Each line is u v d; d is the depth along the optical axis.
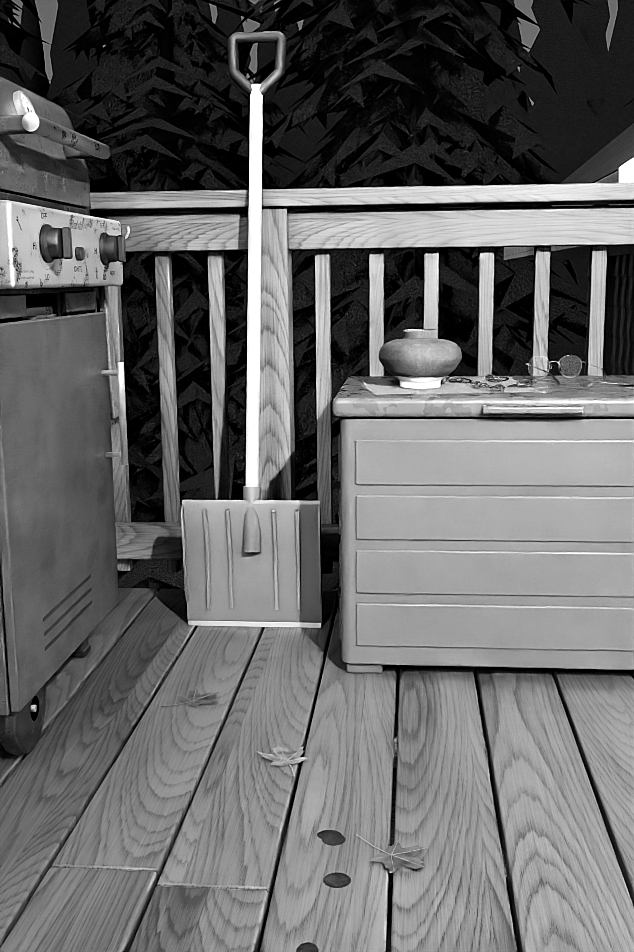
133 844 1.447
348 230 2.387
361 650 2.044
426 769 1.658
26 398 1.651
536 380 2.221
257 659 2.145
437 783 1.612
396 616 2.021
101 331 2.047
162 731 1.808
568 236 2.348
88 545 1.972
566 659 2.011
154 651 2.198
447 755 1.705
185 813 1.557
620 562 1.964
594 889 1.329
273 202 2.346
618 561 1.964
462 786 1.601
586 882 1.345
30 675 1.674
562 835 1.458
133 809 1.543
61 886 1.349
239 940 1.235
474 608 2.005
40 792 1.597
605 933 1.240
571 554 1.970
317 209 2.423
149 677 2.054
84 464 1.945
